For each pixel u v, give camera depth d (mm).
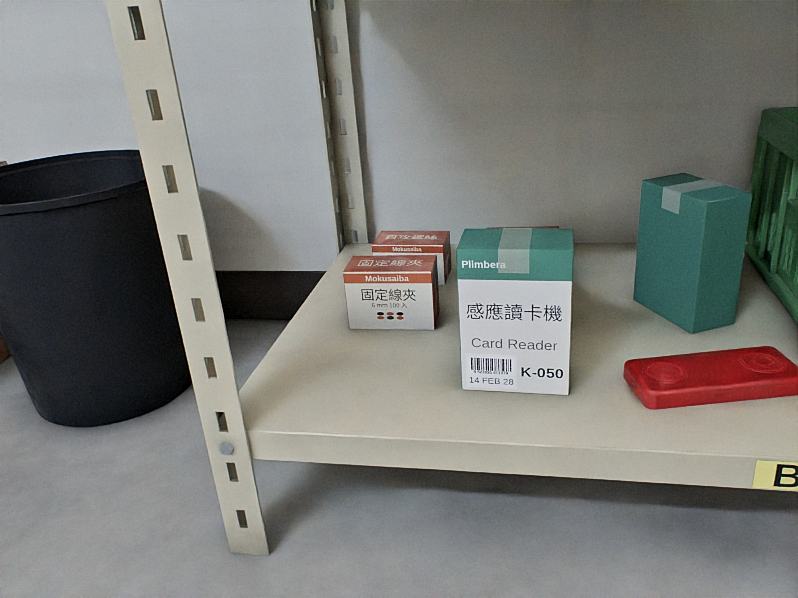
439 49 861
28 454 784
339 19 845
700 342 645
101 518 677
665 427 530
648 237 691
